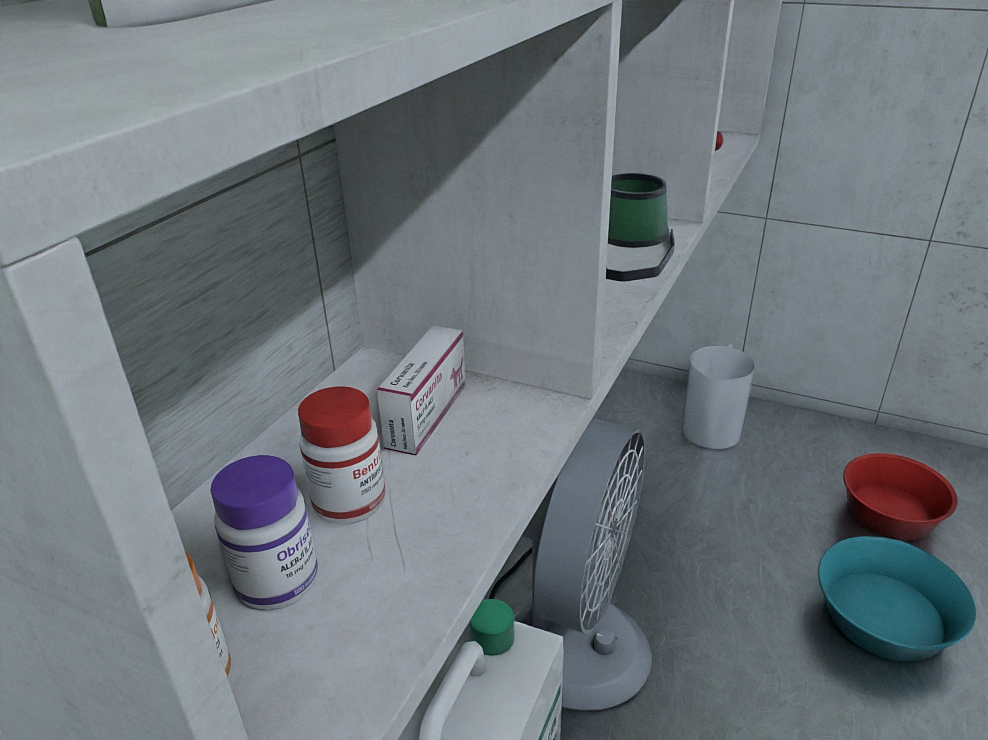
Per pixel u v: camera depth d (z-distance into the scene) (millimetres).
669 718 926
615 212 844
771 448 1353
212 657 239
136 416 191
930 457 1325
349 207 611
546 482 536
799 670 978
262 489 407
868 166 1200
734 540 1169
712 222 1348
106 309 430
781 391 1456
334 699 390
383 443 557
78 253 167
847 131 1187
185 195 463
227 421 541
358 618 432
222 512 404
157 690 232
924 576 1068
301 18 301
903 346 1318
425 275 614
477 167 545
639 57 842
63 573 217
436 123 541
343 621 431
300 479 533
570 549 768
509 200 548
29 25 298
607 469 786
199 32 278
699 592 1086
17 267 155
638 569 1124
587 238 537
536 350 605
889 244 1244
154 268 454
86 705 266
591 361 588
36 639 254
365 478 480
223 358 523
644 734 909
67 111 185
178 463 506
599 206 521
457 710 669
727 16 786
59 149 159
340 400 475
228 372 531
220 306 510
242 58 236
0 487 206
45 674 268
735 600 1073
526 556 1143
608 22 460
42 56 244
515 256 569
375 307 653
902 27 1091
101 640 230
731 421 1322
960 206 1174
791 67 1175
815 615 1050
